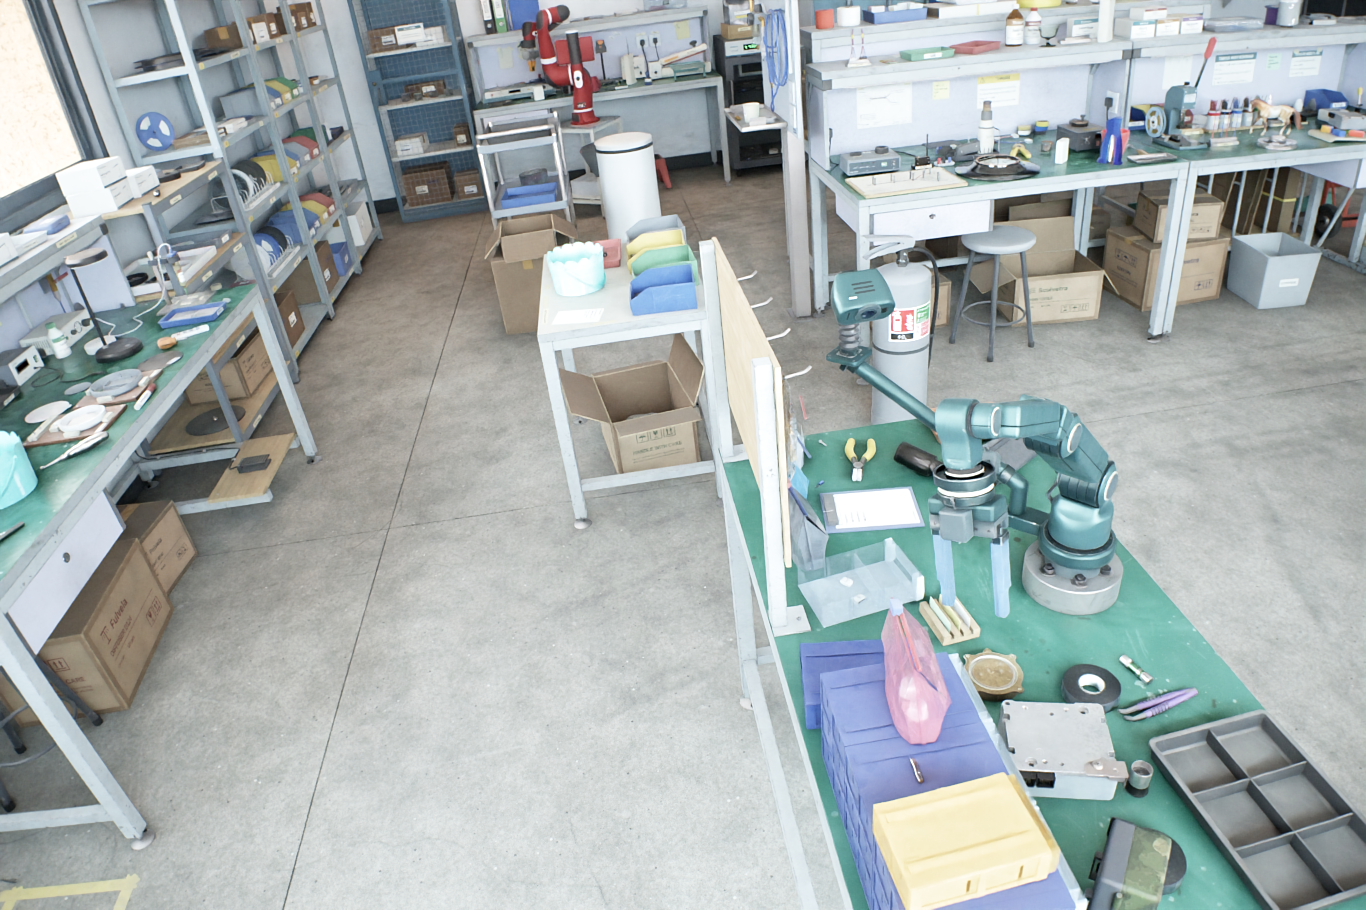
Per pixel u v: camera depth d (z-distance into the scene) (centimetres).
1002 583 99.2
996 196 326.5
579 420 359.6
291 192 461.2
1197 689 115.6
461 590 273.7
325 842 197.4
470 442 356.0
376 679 243.0
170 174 345.3
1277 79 387.6
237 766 219.6
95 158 354.4
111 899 187.5
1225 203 439.5
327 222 518.1
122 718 238.3
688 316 261.4
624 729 218.6
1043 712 109.7
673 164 715.3
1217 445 295.2
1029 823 80.8
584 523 296.3
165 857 196.7
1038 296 385.7
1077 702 114.9
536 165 704.8
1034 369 356.8
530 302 442.0
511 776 209.3
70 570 190.7
